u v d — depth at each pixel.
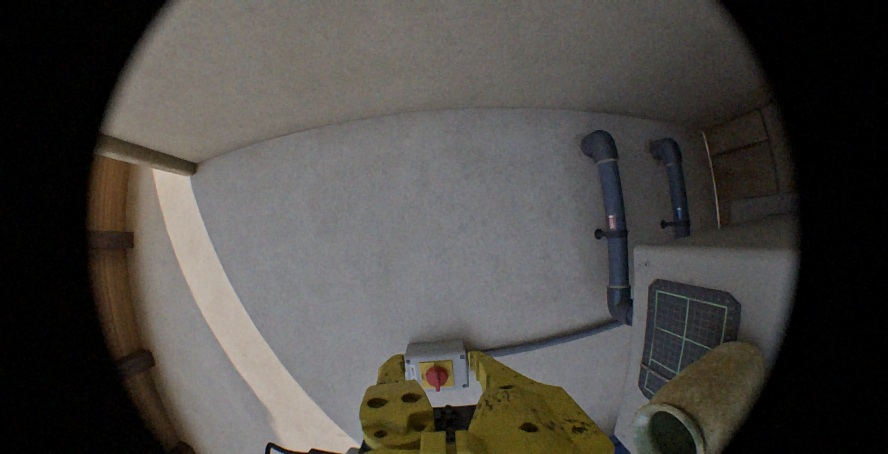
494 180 0.546
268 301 0.520
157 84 0.189
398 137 0.544
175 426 0.469
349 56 0.316
